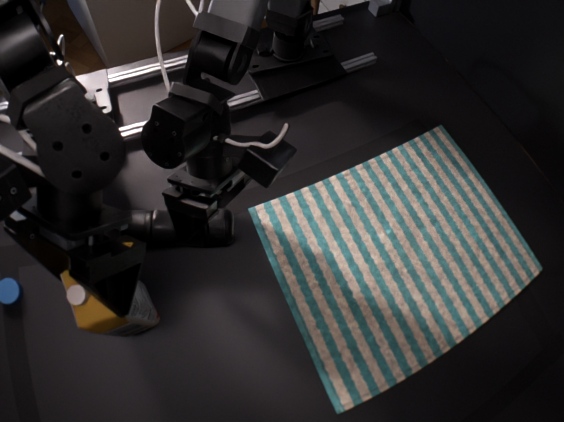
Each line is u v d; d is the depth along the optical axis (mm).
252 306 426
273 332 396
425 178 546
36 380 326
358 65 734
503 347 308
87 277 230
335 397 312
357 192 544
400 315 387
